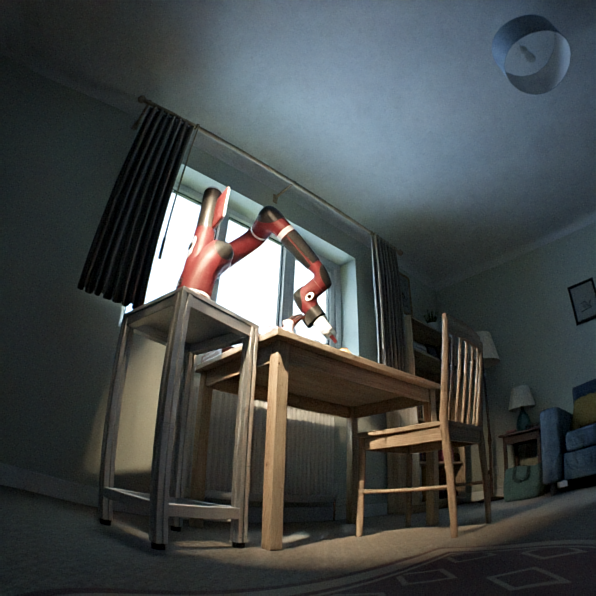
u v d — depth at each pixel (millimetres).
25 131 1625
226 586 576
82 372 1598
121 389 1223
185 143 2131
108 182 1978
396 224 3401
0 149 1498
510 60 1777
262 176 2875
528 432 2608
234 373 1536
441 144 2531
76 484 1371
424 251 3754
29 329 1460
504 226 3299
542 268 3312
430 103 2218
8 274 1436
